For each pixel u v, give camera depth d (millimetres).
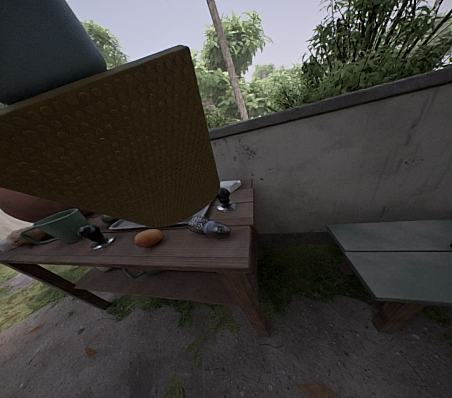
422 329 579
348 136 628
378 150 641
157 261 332
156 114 68
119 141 67
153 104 64
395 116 562
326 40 1780
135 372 652
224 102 9770
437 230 545
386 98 536
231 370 593
